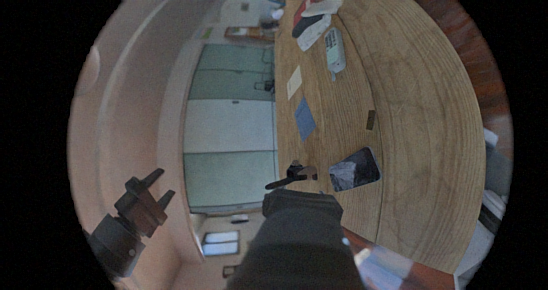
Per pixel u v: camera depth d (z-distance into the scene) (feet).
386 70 0.456
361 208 0.665
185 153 5.140
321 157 1.101
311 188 1.275
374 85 0.550
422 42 0.223
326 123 1.013
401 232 0.383
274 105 7.467
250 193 6.527
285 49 1.895
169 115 4.632
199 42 5.254
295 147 1.644
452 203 0.187
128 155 2.205
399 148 0.457
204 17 5.560
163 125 4.459
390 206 0.479
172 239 3.885
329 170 0.944
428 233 0.251
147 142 3.460
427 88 0.284
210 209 5.558
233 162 6.316
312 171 1.146
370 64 0.539
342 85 0.791
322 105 1.047
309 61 1.177
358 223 0.670
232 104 6.406
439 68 0.203
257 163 6.861
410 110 0.384
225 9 8.494
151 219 0.350
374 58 0.502
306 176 1.112
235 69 6.739
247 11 9.716
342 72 0.768
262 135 7.014
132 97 2.133
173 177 4.564
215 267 4.372
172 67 4.543
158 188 4.035
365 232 0.602
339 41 0.668
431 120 0.295
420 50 0.251
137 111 2.591
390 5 0.254
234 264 4.984
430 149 0.309
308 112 1.278
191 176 5.256
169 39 3.186
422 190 0.331
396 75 0.412
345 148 0.821
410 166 0.400
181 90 4.936
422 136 0.343
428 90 0.282
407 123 0.408
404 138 0.429
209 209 5.533
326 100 0.987
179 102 4.901
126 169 2.039
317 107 1.122
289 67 1.742
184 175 5.078
